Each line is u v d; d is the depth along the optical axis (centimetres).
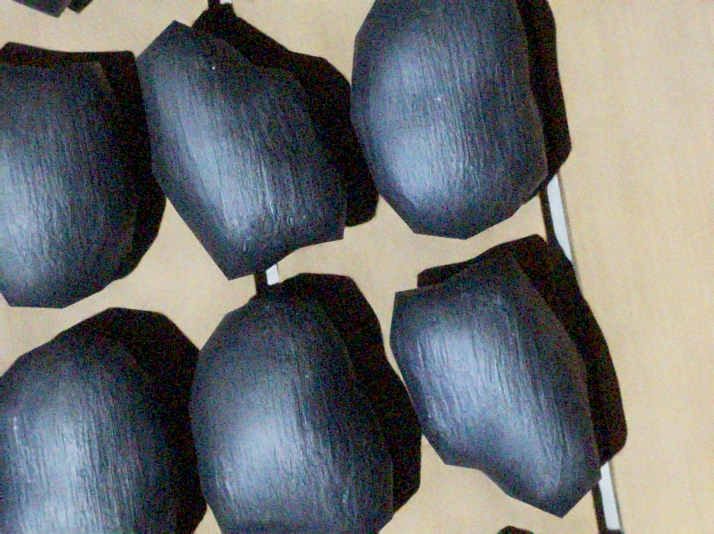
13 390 39.3
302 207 39.1
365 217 42.3
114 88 42.5
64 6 41.2
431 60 39.0
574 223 42.3
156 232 42.3
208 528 42.0
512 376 38.6
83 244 39.5
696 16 42.6
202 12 42.6
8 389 39.3
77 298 40.5
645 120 42.5
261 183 38.8
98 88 40.2
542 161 40.1
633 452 42.1
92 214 39.5
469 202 39.3
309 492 38.9
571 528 42.0
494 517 42.0
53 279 39.5
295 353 39.0
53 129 39.1
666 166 42.4
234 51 40.6
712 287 42.3
